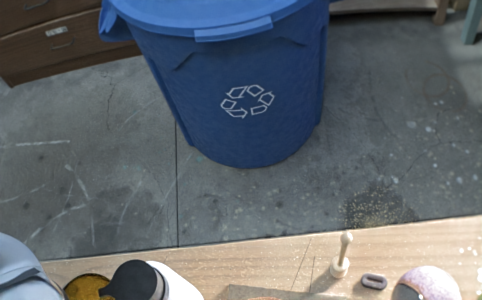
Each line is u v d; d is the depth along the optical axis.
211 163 1.596
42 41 1.724
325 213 1.436
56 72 1.929
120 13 0.985
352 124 1.524
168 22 0.919
